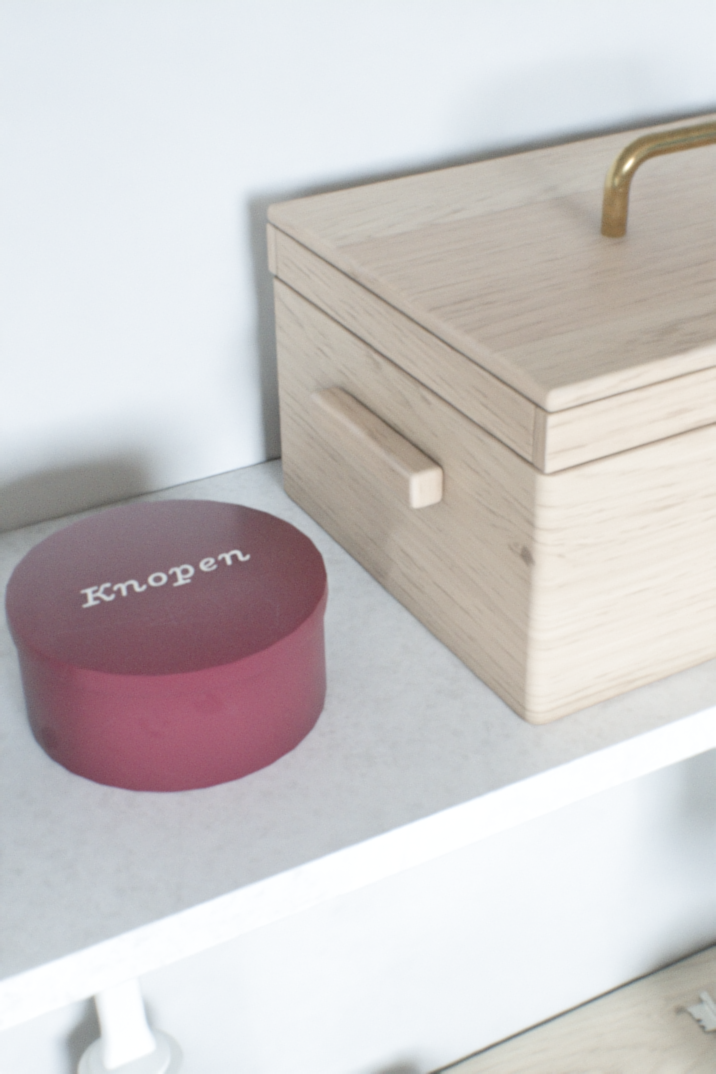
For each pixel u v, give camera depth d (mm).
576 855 996
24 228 625
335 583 646
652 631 570
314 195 682
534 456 509
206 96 637
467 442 545
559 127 728
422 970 974
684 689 583
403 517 606
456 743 558
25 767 550
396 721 569
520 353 516
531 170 669
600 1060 1032
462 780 541
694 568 565
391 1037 991
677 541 553
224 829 522
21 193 618
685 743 575
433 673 593
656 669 581
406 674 593
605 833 1000
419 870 928
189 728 523
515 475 523
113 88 616
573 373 503
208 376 699
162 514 593
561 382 497
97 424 683
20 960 474
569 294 556
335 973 935
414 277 571
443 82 687
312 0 639
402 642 610
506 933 999
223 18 625
